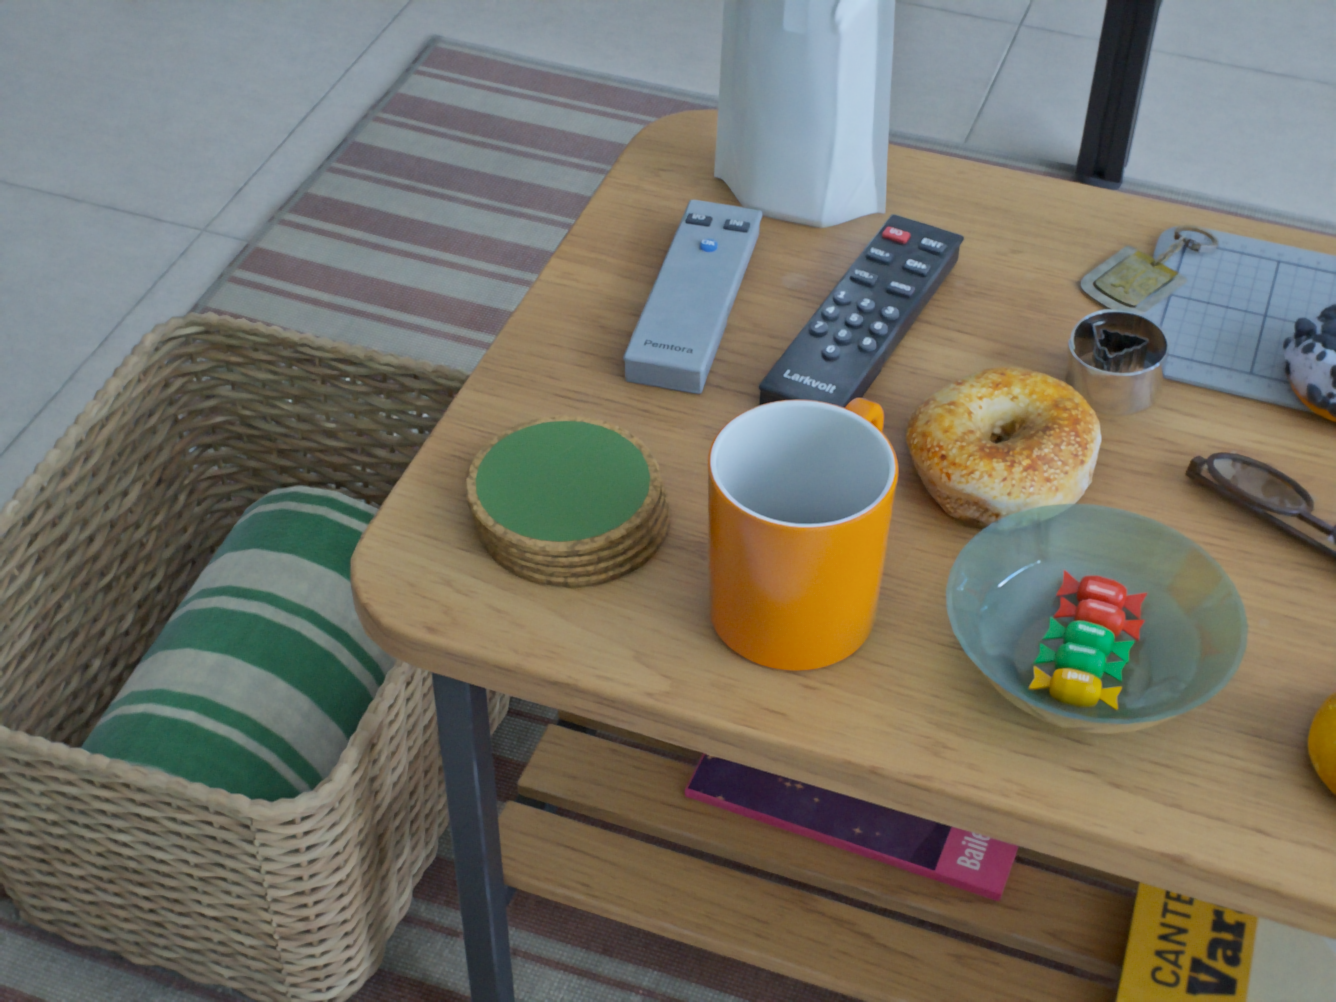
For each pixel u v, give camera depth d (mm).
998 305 1048
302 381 1317
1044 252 1081
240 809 1024
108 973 1228
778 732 841
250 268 1736
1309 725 844
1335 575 907
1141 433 976
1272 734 840
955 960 1047
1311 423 981
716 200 1115
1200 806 813
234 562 1281
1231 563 912
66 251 1766
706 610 891
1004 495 909
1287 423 981
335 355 1291
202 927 1160
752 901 1073
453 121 1902
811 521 899
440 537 923
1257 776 824
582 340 1026
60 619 1248
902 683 860
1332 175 1854
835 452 866
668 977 1226
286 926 1126
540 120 1903
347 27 2038
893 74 1977
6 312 1704
